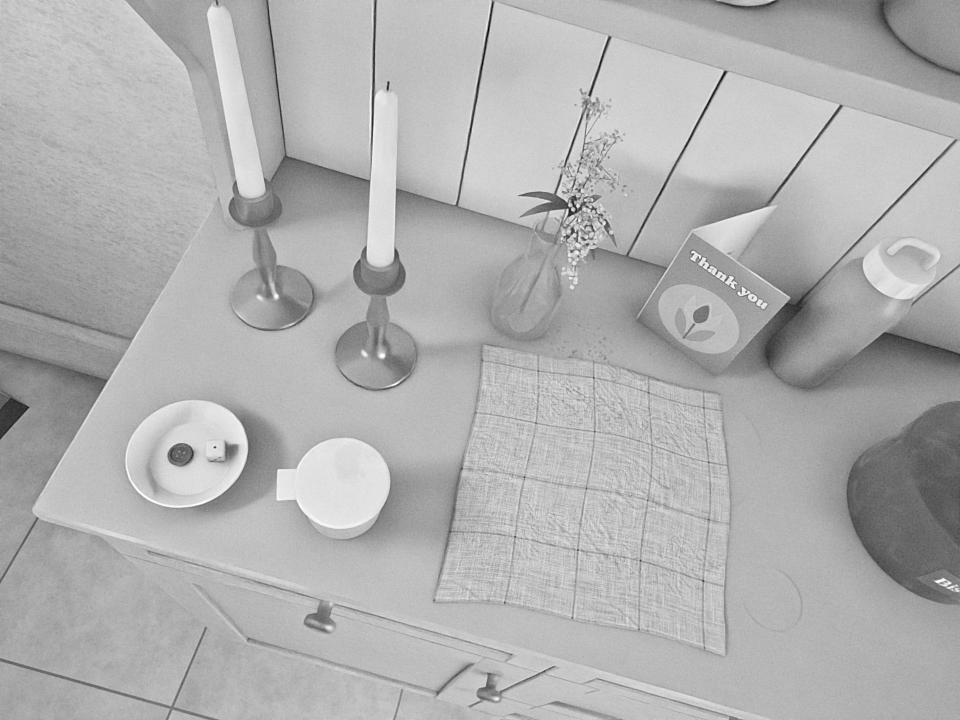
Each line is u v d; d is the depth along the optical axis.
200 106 0.611
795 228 0.721
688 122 0.646
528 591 0.612
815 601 0.649
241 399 0.658
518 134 0.703
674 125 0.652
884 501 0.650
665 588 0.632
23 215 1.117
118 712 1.271
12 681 1.269
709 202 0.719
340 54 0.673
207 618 1.057
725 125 0.639
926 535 0.611
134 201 1.015
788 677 0.612
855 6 0.405
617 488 0.672
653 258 0.807
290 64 0.697
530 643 0.592
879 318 0.641
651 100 0.635
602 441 0.694
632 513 0.662
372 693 1.349
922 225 0.680
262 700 1.315
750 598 0.641
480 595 0.603
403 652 0.916
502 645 0.590
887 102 0.382
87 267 1.209
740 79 0.598
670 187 0.714
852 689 0.615
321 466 0.577
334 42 0.663
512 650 0.593
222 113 0.622
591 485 0.670
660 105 0.638
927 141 0.605
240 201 0.572
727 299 0.671
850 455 0.732
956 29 0.367
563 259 0.800
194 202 0.983
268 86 0.705
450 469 0.657
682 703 0.715
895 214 0.677
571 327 0.756
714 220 0.737
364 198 0.798
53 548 1.386
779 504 0.691
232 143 0.526
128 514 0.593
